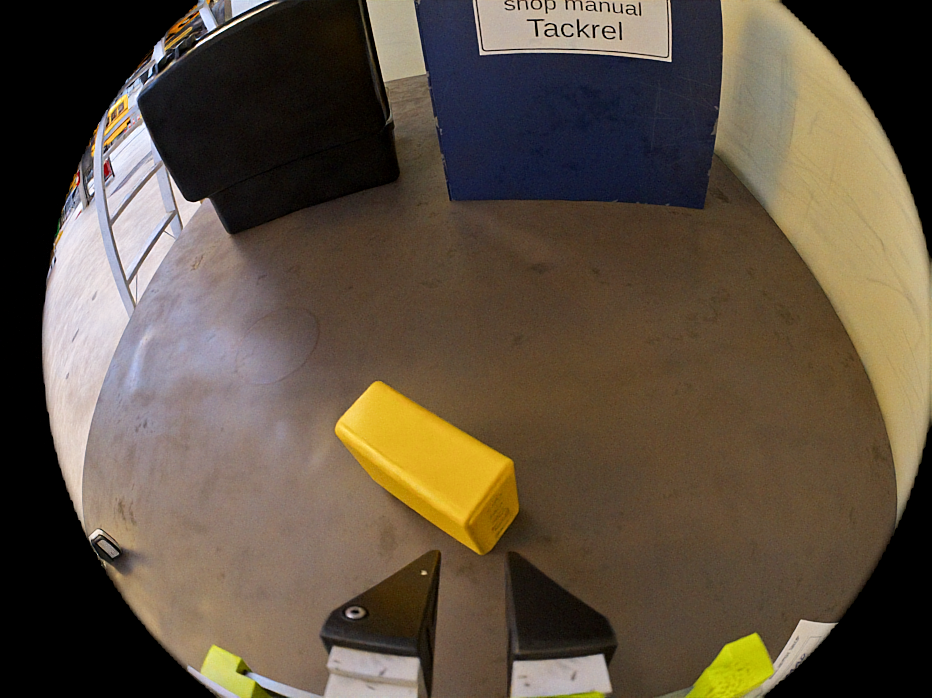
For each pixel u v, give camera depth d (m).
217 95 0.240
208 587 0.174
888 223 0.178
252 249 0.379
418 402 0.248
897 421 0.183
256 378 0.272
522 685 0.076
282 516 0.207
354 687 0.074
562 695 0.069
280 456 0.231
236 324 0.311
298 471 0.224
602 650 0.084
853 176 0.210
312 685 0.142
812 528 0.163
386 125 0.366
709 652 0.137
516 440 0.227
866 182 0.194
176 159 0.270
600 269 0.304
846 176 0.221
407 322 0.289
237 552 0.191
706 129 0.285
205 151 0.279
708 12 0.201
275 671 0.144
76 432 1.155
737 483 0.192
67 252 3.089
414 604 0.105
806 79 0.220
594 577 0.175
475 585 0.179
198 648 0.142
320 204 0.413
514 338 0.271
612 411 0.231
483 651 0.157
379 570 0.186
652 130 0.298
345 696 0.070
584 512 0.197
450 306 0.295
